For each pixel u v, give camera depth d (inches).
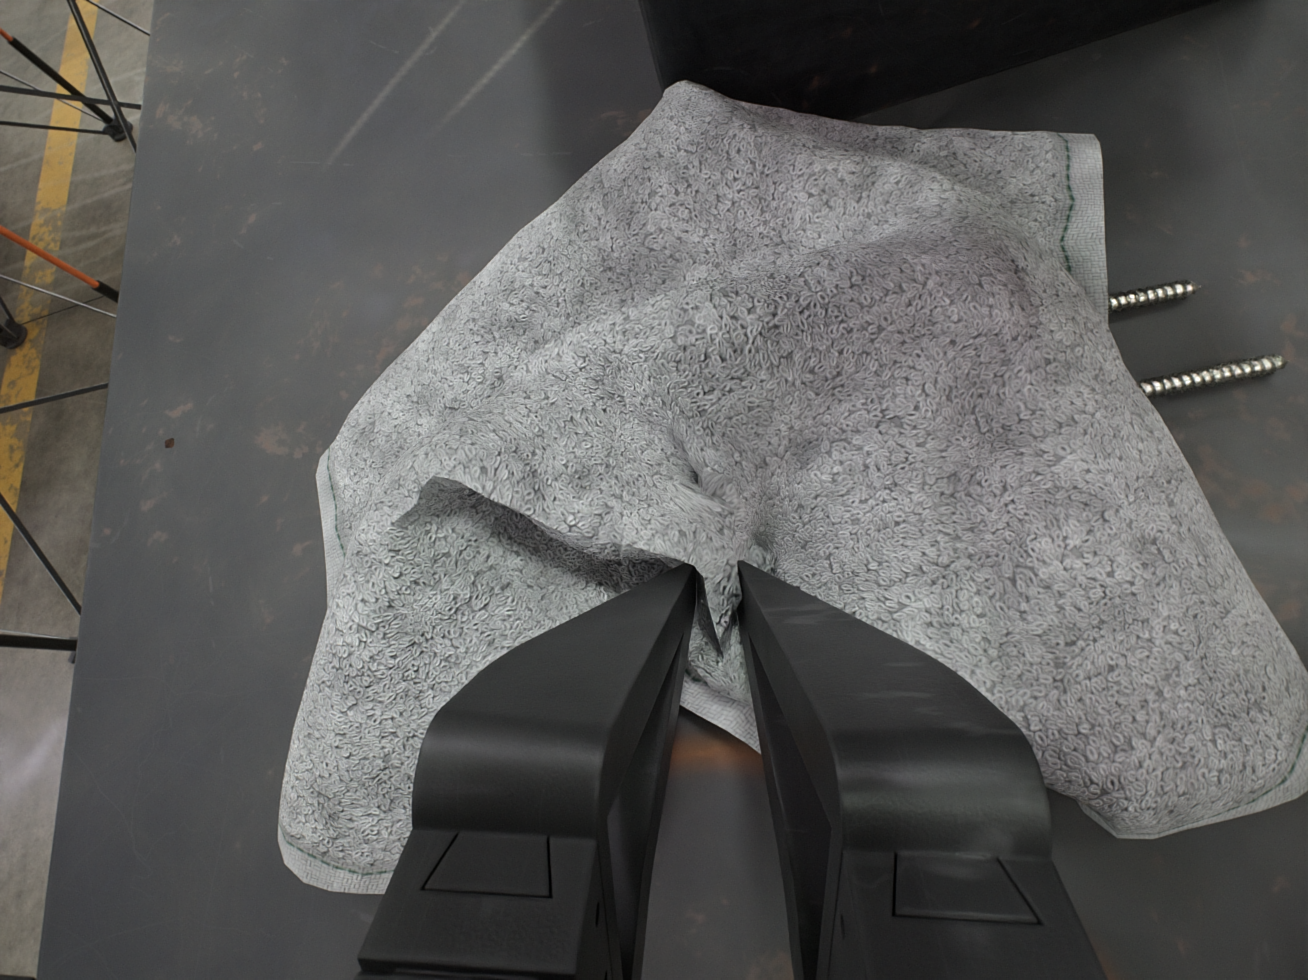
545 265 6.83
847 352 4.75
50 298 63.52
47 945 6.87
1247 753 4.33
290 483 8.05
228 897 6.62
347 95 10.11
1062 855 5.28
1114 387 4.94
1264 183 6.63
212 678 7.44
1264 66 7.03
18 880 45.05
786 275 4.76
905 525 4.76
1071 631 4.37
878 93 7.64
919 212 5.59
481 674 3.28
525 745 2.74
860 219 5.88
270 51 10.88
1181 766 4.20
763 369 4.76
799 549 5.21
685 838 5.90
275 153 10.04
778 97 7.44
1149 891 5.09
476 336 7.02
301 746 5.35
